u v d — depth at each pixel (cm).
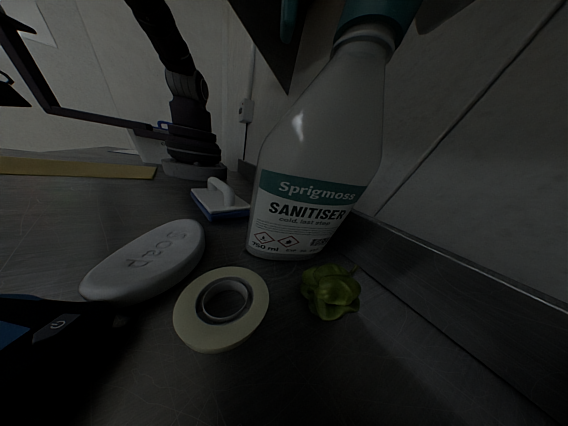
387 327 10.2
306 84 30.4
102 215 16.7
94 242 12.8
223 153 121.3
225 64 88.0
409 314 11.5
